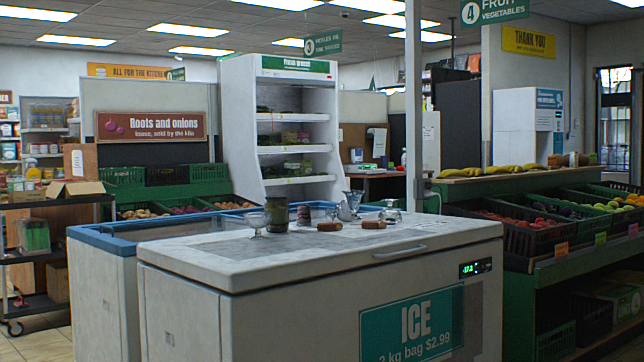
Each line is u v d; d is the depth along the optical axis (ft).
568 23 30.011
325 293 5.787
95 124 15.842
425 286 6.783
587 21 30.078
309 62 17.986
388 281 6.370
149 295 6.438
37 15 26.116
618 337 10.774
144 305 6.579
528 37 27.506
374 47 37.958
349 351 6.037
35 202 12.139
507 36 26.355
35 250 12.342
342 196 18.806
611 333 10.490
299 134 19.821
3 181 26.780
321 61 18.293
